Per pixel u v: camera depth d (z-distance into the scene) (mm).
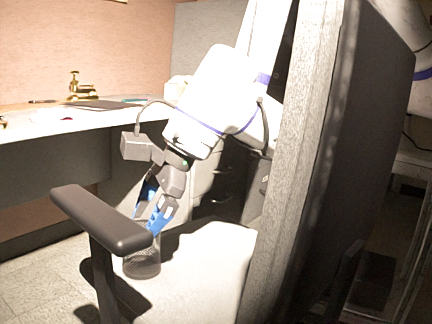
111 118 876
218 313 540
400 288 1117
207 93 539
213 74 536
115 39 1603
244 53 698
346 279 478
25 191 1192
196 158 577
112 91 1685
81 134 1394
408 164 818
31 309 1023
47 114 787
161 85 1999
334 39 280
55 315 1028
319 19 260
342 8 276
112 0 1493
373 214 587
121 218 419
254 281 355
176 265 676
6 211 1269
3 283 1121
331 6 263
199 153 566
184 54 1934
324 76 287
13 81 1175
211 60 542
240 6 1670
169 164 581
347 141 312
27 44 1181
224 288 609
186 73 1953
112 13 1532
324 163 297
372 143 400
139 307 548
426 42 658
